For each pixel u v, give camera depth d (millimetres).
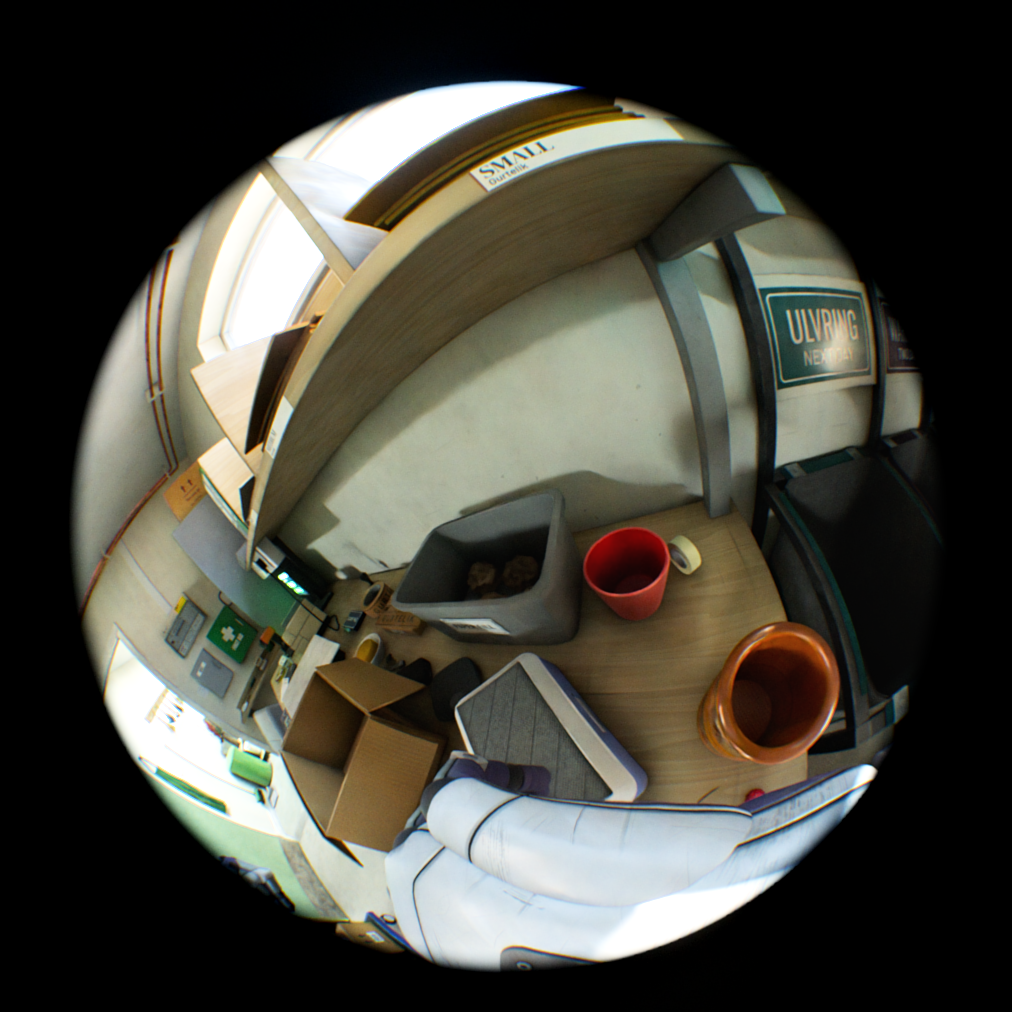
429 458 487
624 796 119
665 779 148
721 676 113
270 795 903
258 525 341
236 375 183
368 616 710
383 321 115
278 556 567
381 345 152
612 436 370
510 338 301
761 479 293
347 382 173
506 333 297
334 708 359
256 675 1089
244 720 752
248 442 170
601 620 343
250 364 200
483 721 228
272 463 181
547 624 305
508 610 287
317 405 163
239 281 231
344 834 108
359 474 567
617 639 308
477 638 402
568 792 137
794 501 273
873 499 138
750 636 116
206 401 148
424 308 135
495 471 475
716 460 280
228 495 335
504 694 243
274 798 887
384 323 119
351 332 100
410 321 143
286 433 153
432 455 480
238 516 380
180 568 769
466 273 112
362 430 470
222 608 1027
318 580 1167
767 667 131
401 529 683
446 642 470
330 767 287
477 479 498
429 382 373
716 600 260
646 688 240
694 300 158
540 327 282
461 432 431
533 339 296
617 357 284
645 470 394
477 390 369
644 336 252
